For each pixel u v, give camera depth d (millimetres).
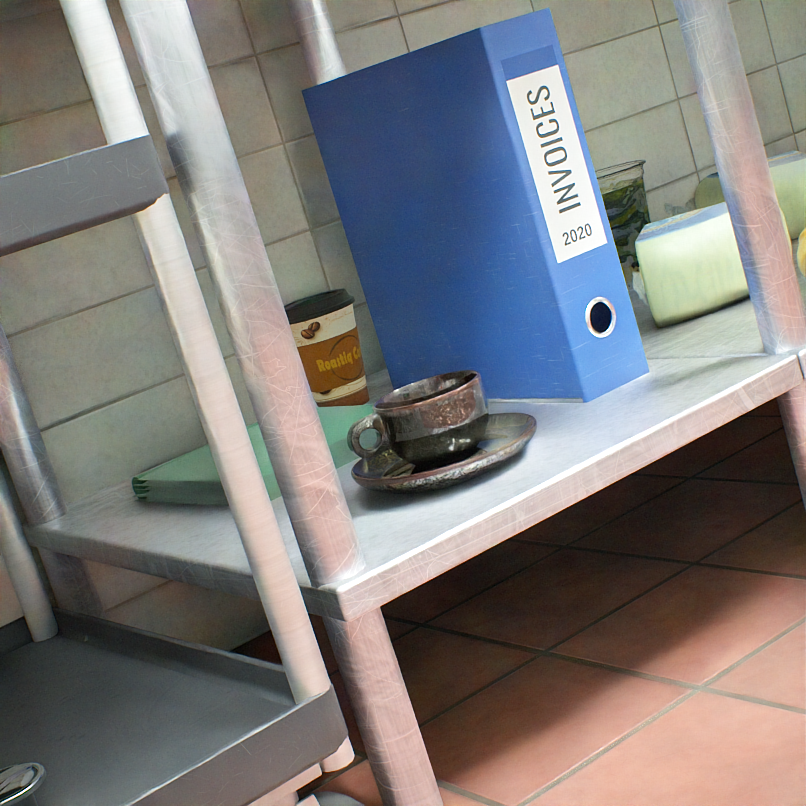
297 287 1677
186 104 918
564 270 1238
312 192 1688
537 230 1224
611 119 1931
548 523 1727
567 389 1266
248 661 1041
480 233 1285
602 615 1403
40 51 1515
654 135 1972
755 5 2076
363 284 1460
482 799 1119
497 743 1205
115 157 866
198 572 1143
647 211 1716
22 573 1316
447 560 1009
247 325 945
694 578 1423
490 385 1351
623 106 1942
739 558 1438
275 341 950
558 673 1303
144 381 1575
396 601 1621
